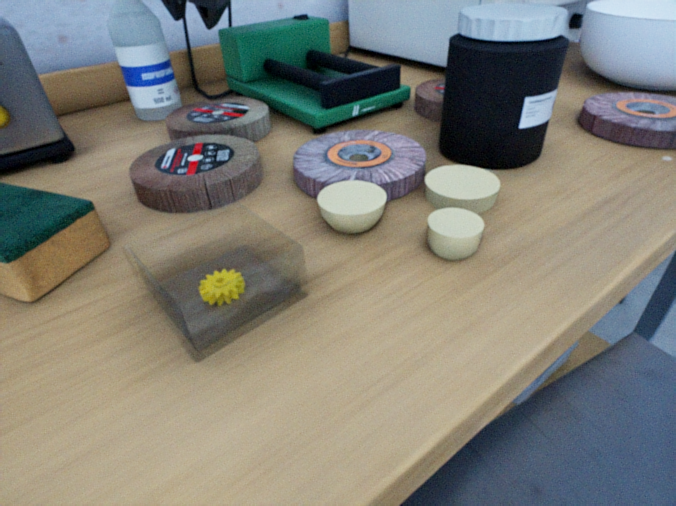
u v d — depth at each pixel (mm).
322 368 258
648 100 540
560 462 291
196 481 208
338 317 292
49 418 239
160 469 213
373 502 202
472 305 296
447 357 261
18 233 308
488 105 418
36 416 240
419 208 401
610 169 447
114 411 241
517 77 397
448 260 337
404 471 210
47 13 627
